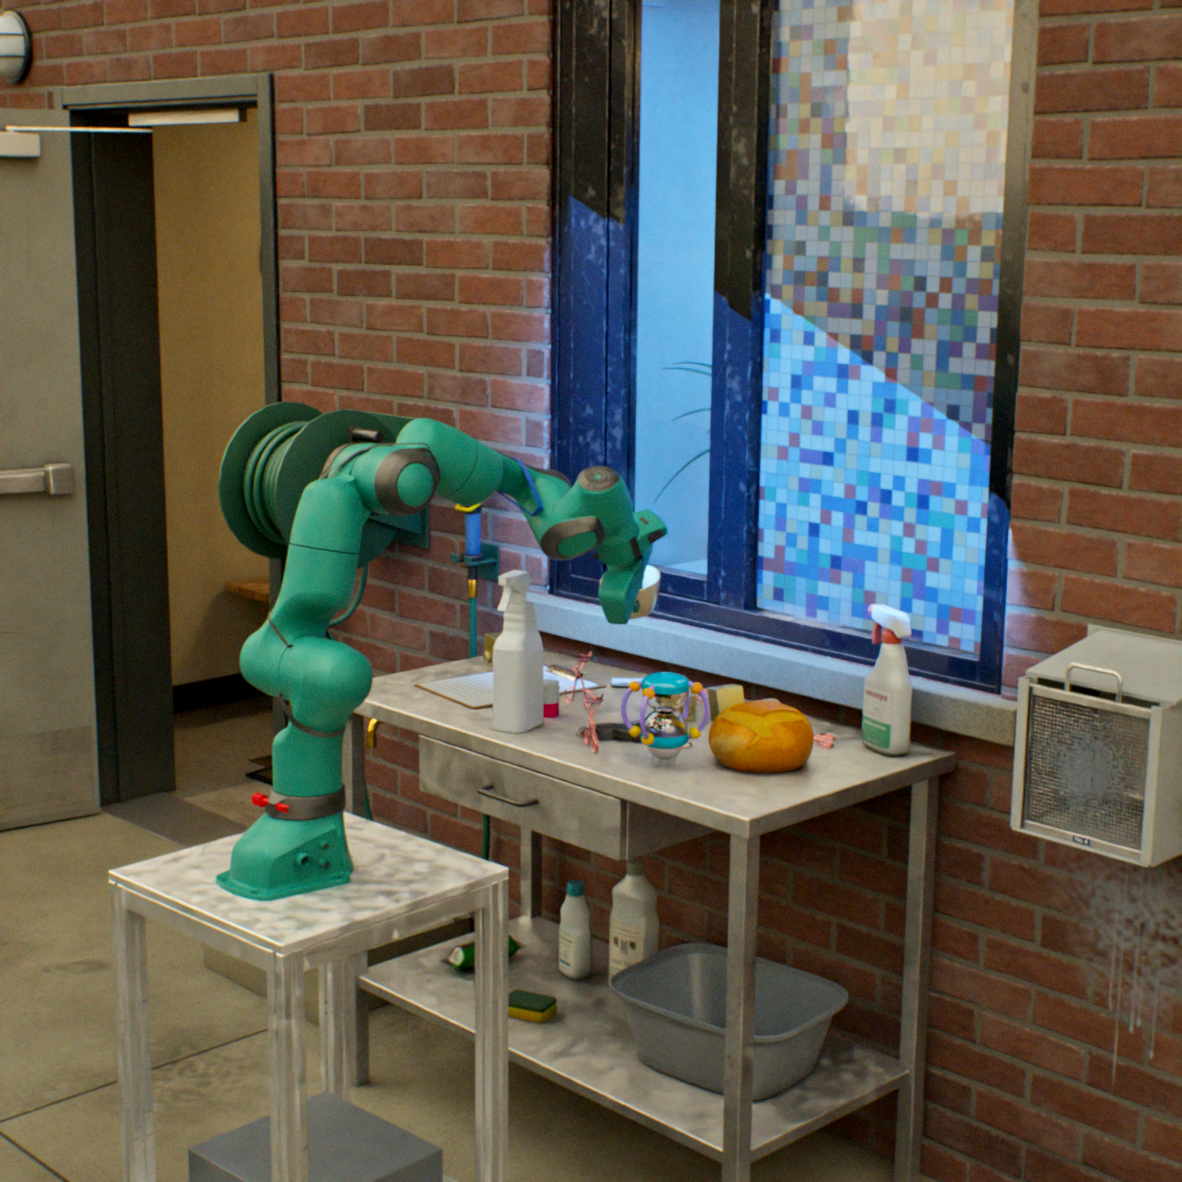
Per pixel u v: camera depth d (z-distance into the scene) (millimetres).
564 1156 3682
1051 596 3244
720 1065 3377
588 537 3286
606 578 3394
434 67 4201
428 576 4457
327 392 4646
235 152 6636
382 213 4403
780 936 3808
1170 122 2973
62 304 5348
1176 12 2945
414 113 4274
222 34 4764
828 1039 3640
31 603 5448
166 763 5890
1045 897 3336
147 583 5745
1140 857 2901
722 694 3526
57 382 5379
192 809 5731
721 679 3826
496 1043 3147
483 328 4201
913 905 3453
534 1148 3712
